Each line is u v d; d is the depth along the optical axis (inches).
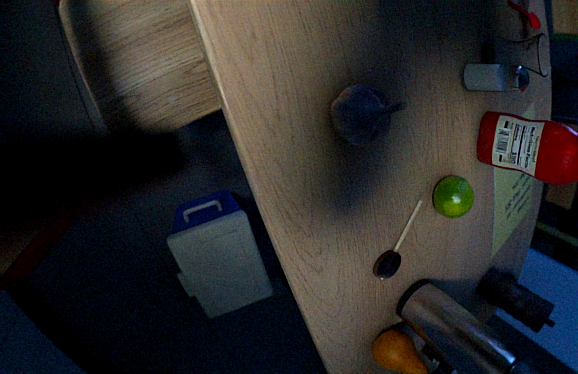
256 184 8.92
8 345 19.62
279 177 9.16
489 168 14.57
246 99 8.01
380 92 8.25
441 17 9.94
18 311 24.83
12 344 20.41
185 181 36.23
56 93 26.15
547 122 9.21
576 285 25.09
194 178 36.61
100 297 35.31
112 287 35.77
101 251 33.82
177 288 40.15
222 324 45.57
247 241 30.17
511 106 14.13
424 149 11.51
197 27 7.05
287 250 10.15
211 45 7.15
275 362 54.50
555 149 8.68
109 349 38.09
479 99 12.38
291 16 7.73
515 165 11.06
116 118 15.83
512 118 11.02
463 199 10.70
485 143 12.54
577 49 90.92
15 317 23.62
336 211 10.49
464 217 14.73
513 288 16.59
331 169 9.85
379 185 10.99
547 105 17.26
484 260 18.40
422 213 12.74
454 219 14.26
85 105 28.26
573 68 90.43
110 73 14.84
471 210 14.89
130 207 34.10
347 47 8.73
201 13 6.76
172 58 16.17
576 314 21.53
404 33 9.44
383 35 9.12
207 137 35.75
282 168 9.11
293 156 9.14
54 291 31.81
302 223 10.04
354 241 11.36
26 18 21.18
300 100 8.66
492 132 12.05
